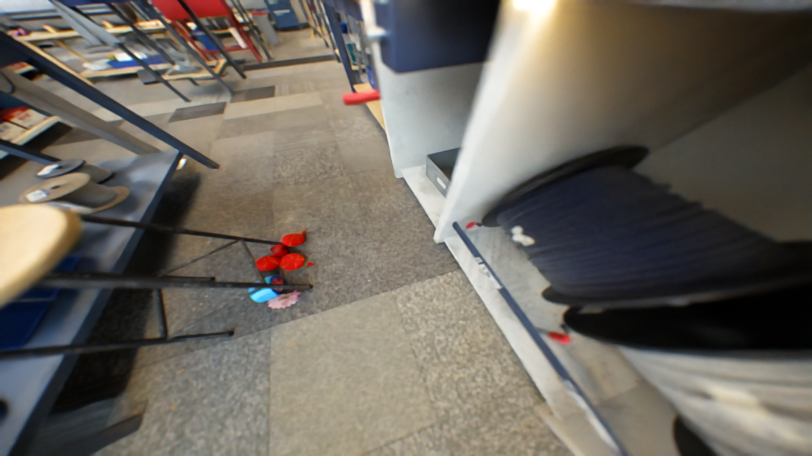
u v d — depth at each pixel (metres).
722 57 0.245
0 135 1.378
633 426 0.410
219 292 0.780
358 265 0.830
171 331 0.699
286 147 1.431
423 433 0.521
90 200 0.812
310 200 1.082
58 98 0.893
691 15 0.177
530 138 0.291
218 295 0.773
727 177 0.452
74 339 0.537
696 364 0.254
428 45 0.332
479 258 0.533
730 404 0.229
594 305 0.301
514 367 0.600
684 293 0.240
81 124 0.959
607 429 0.328
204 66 1.844
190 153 1.149
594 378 0.520
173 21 2.322
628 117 0.318
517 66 0.174
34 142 1.520
